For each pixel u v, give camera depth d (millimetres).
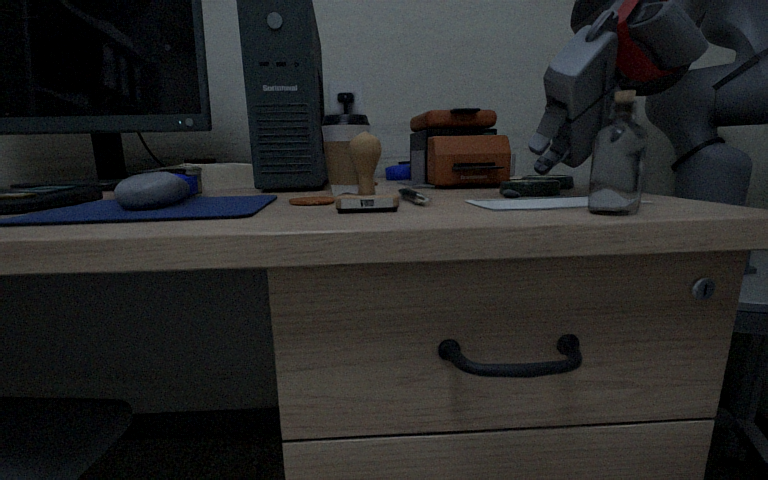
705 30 724
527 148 1018
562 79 387
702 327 365
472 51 962
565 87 389
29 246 293
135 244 296
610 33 384
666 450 393
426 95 979
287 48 578
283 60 581
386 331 352
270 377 1131
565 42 966
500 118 999
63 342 924
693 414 385
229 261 301
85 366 940
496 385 369
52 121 745
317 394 363
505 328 356
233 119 973
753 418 952
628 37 413
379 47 951
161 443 1129
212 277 905
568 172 1036
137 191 399
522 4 943
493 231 305
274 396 1145
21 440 487
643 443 390
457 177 616
